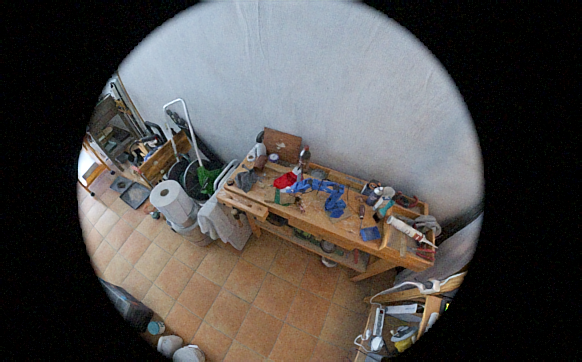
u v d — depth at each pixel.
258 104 1.173
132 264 1.679
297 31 0.743
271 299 1.547
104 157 2.605
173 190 1.213
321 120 1.063
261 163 1.236
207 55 1.027
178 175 1.628
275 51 0.857
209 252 1.784
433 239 0.908
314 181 0.892
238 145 1.621
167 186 1.232
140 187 2.243
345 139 1.090
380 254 0.976
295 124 1.167
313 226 1.072
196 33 0.928
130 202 2.108
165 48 1.091
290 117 1.141
